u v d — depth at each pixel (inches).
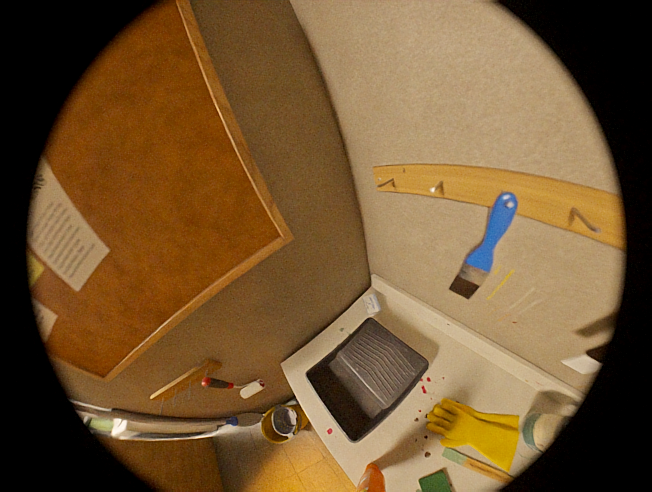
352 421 8.70
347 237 16.70
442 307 12.74
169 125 3.38
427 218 9.58
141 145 2.77
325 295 18.21
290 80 6.30
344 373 14.13
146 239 4.61
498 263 5.65
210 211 7.04
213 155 5.87
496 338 6.81
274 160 8.80
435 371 10.19
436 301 13.25
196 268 7.39
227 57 3.14
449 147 5.24
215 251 8.03
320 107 8.72
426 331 14.75
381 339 15.16
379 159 9.90
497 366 6.26
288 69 5.69
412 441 4.92
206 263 7.80
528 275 3.71
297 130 8.71
